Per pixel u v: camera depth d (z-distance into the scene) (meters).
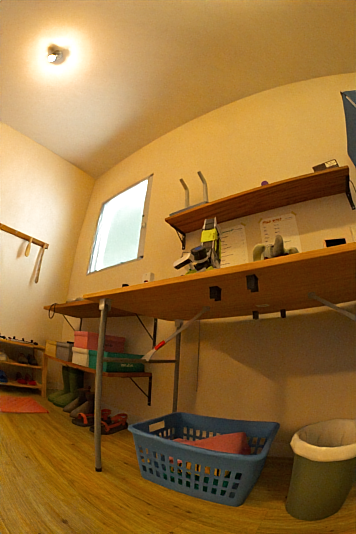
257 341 0.990
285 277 0.509
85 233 2.420
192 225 1.372
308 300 0.726
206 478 0.537
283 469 0.574
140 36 0.996
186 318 1.167
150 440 0.613
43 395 1.487
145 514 0.364
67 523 0.247
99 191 2.576
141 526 0.303
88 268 2.140
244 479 0.412
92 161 2.482
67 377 1.576
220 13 0.731
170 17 0.813
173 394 1.072
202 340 1.172
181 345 1.241
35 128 1.834
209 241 1.002
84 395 1.410
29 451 0.584
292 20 0.605
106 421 1.197
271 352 0.930
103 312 0.811
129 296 0.764
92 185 2.753
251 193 1.033
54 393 1.454
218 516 0.349
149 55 1.194
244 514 0.340
